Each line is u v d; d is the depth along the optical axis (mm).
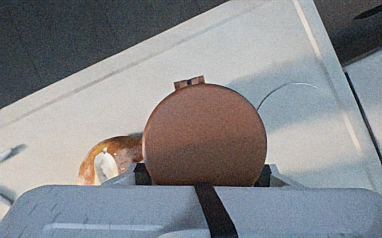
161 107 208
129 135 391
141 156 345
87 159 348
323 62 385
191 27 379
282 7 382
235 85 388
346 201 171
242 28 383
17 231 151
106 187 188
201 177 211
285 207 167
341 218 158
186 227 155
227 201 173
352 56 738
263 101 388
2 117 384
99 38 1264
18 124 388
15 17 1253
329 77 387
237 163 211
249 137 210
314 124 393
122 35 1265
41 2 1251
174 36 380
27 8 1252
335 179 398
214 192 173
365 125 394
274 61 387
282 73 388
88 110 388
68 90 383
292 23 384
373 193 175
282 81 389
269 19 383
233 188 185
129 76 385
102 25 1261
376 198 170
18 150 390
